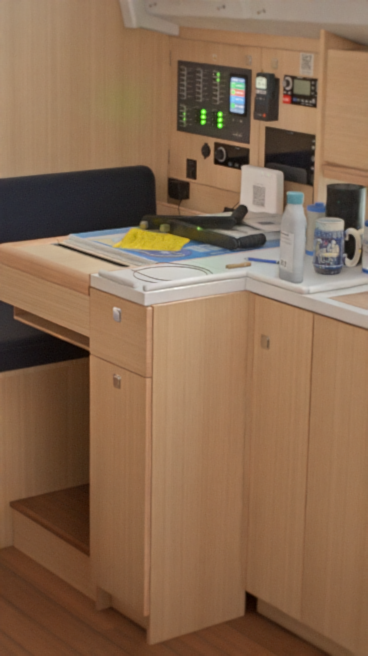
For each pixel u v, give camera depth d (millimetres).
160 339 3405
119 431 3538
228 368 3549
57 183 4497
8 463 4108
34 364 4052
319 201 4020
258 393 3557
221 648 3588
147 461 3465
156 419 3451
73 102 4543
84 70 4541
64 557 3937
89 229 4577
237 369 3567
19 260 3828
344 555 3375
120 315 3458
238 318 3532
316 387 3373
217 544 3657
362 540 3315
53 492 4209
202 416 3534
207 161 4627
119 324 3470
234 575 3716
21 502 4130
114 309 3472
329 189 3631
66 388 4170
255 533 3648
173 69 4707
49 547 3999
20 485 4149
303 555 3503
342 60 3874
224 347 3526
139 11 4535
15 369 4024
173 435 3493
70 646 3585
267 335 3496
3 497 4124
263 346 3508
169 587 3593
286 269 3473
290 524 3526
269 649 3587
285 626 3700
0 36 4342
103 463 3621
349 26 3741
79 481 4271
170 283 3397
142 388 3427
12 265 3862
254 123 4406
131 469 3517
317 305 3326
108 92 4612
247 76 4394
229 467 3623
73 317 3650
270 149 4342
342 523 3365
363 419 3254
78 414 4215
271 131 4326
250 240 3884
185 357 3461
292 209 3440
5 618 3727
